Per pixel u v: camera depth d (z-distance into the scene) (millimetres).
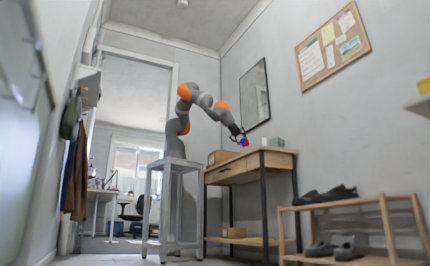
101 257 1956
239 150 2563
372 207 1223
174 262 1894
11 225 860
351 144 1411
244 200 2329
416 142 1081
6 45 591
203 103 2021
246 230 2213
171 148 2278
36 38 683
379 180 1216
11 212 840
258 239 1651
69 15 1472
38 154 1128
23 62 728
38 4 1402
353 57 1461
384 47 1293
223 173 2089
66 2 1490
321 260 1110
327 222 1463
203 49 3254
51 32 1386
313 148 1680
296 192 1693
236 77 2878
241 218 2319
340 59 1558
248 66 2669
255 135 2348
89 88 1810
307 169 1697
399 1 1242
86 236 4277
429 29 1095
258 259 1965
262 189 1584
